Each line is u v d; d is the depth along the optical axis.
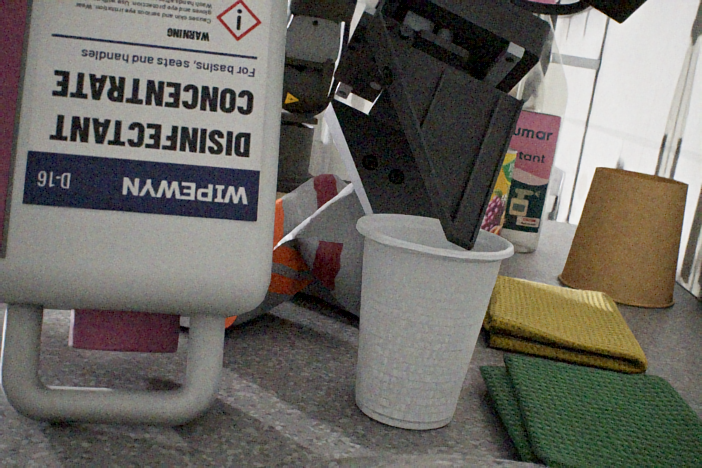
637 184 0.628
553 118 0.742
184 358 0.391
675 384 0.466
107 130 0.297
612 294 0.639
